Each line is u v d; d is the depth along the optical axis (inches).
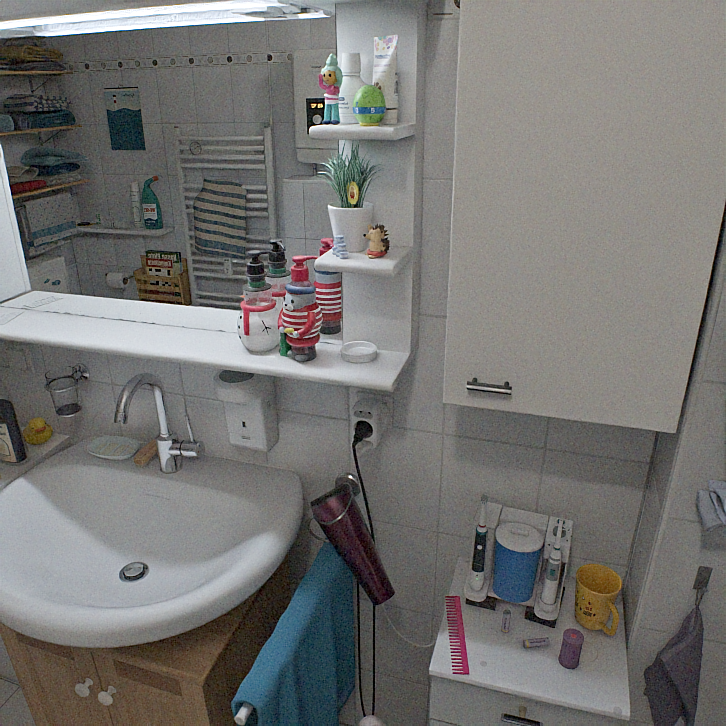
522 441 48.06
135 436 60.69
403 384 49.27
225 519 52.27
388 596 48.38
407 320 43.95
